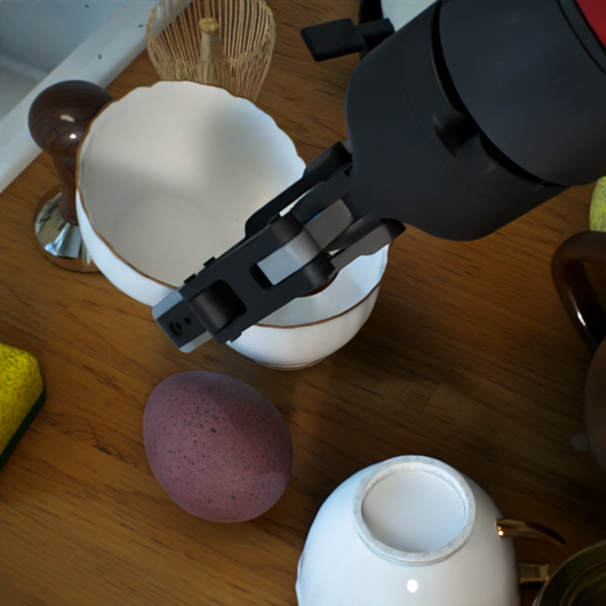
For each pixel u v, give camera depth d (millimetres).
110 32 874
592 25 420
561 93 437
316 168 526
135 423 698
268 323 724
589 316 686
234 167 638
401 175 487
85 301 746
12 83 1089
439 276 754
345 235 507
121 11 886
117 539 658
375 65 494
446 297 745
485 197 482
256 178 634
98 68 851
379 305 742
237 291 506
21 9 1060
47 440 692
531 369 716
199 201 646
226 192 643
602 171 469
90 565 650
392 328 733
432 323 734
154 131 627
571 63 429
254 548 654
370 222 504
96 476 679
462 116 468
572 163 459
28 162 808
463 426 695
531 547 653
